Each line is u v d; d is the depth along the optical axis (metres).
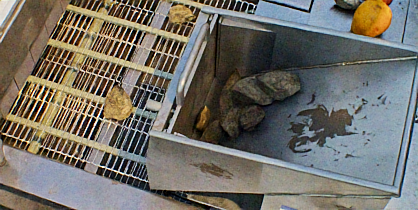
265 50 1.069
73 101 1.498
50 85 1.222
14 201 1.249
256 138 1.043
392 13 1.323
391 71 0.970
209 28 0.966
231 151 0.886
